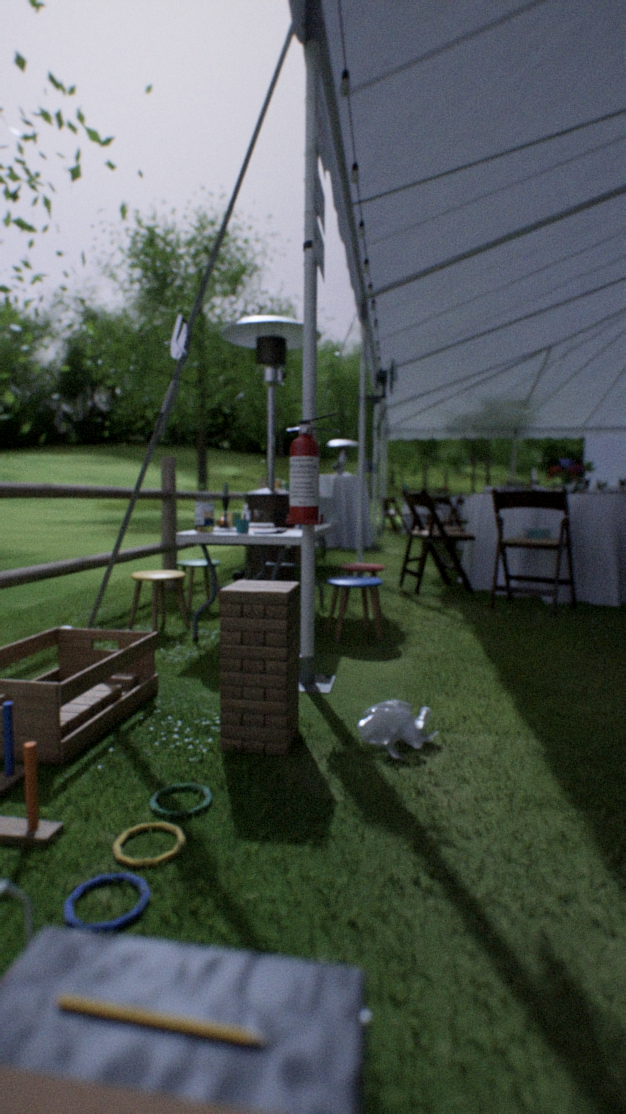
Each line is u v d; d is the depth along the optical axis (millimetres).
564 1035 749
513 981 833
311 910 973
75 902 982
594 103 3232
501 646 2765
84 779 1420
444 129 3012
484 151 3341
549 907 973
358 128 2786
